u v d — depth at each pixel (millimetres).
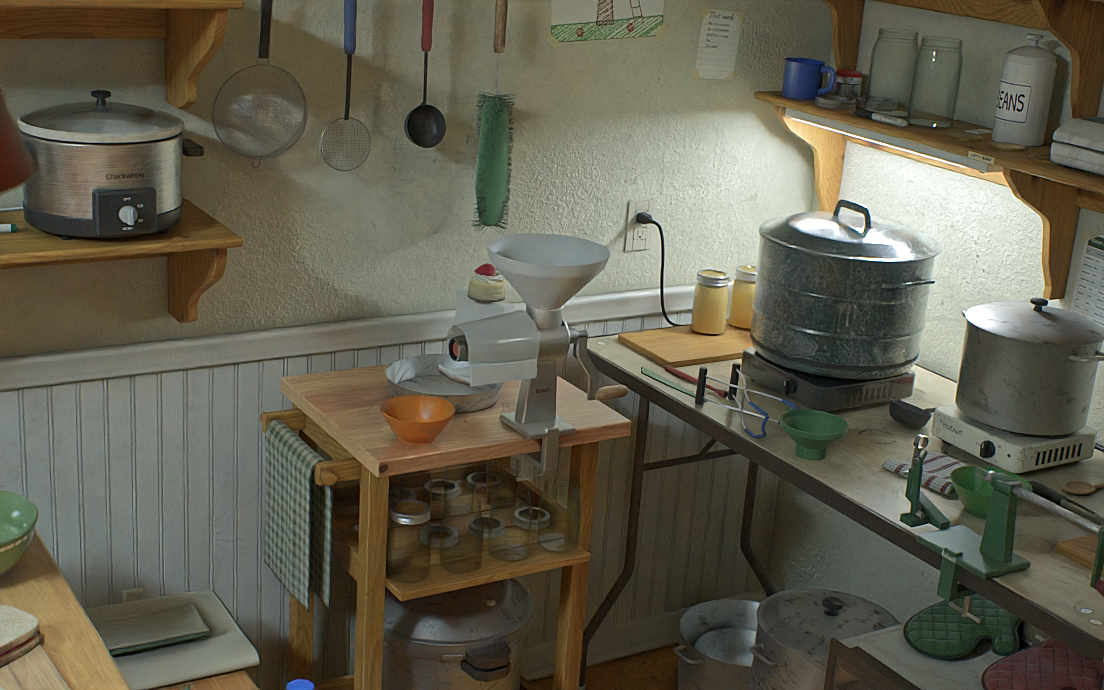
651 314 3430
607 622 3661
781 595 3181
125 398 2833
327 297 2998
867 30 3378
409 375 2985
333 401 2842
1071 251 2954
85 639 2167
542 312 2697
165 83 2692
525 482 3153
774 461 2732
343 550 2845
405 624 2898
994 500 2339
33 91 2581
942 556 2393
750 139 3442
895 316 2897
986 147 2870
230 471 2996
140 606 2817
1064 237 2930
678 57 3267
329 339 3008
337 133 2901
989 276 3148
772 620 3066
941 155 2931
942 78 3201
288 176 2875
